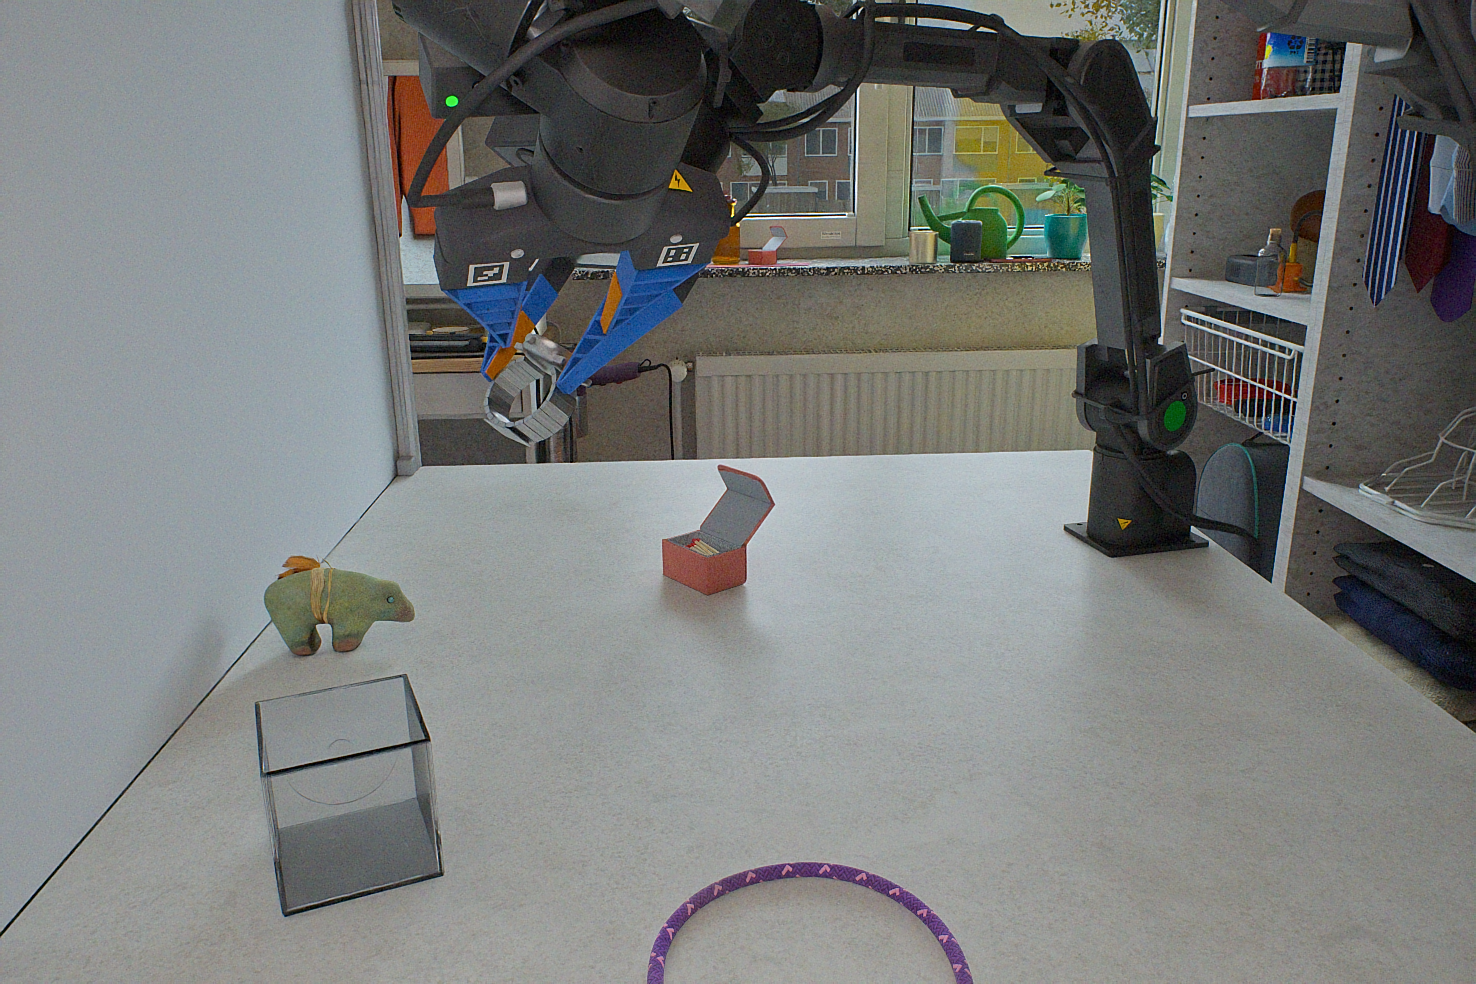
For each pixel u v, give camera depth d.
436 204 0.464
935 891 0.541
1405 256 1.481
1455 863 0.557
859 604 0.882
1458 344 1.536
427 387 2.331
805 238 2.806
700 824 0.597
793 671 0.771
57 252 0.583
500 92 0.488
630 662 0.787
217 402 0.777
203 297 0.759
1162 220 2.693
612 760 0.661
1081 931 0.512
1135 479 0.969
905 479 1.211
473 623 0.856
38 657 0.556
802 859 0.567
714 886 0.536
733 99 0.699
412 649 0.813
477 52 0.415
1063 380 2.755
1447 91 0.391
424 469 1.274
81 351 0.603
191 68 0.749
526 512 1.118
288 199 0.929
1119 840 0.579
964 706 0.719
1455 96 0.350
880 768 0.649
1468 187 1.276
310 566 0.815
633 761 0.660
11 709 0.533
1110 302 0.931
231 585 0.793
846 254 2.841
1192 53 1.895
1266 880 0.546
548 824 0.599
